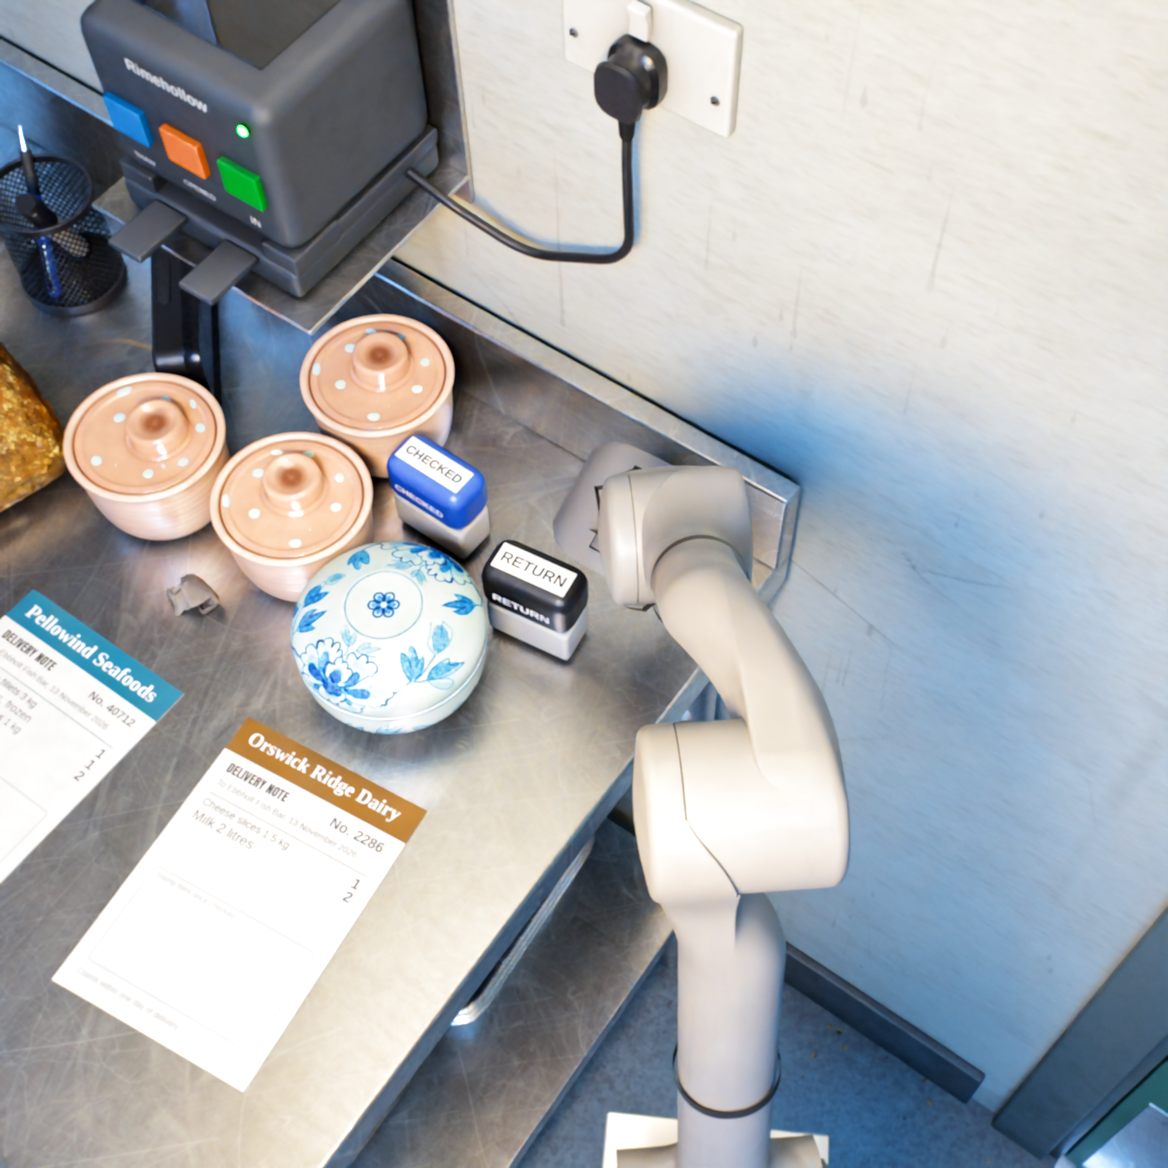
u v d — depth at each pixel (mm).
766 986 673
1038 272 872
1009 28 772
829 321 1006
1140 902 1310
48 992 1052
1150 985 1369
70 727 1147
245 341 1326
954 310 932
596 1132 1872
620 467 1044
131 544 1227
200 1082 1021
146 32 971
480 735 1139
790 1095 1889
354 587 1087
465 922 1069
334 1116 1008
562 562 1116
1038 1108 1735
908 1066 1904
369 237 1090
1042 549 1046
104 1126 1009
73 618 1193
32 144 1441
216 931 1069
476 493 1155
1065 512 1005
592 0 911
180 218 1069
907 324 964
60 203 1345
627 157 961
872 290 961
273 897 1080
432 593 1086
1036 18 760
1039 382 934
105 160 1381
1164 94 749
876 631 1246
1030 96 793
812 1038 1922
